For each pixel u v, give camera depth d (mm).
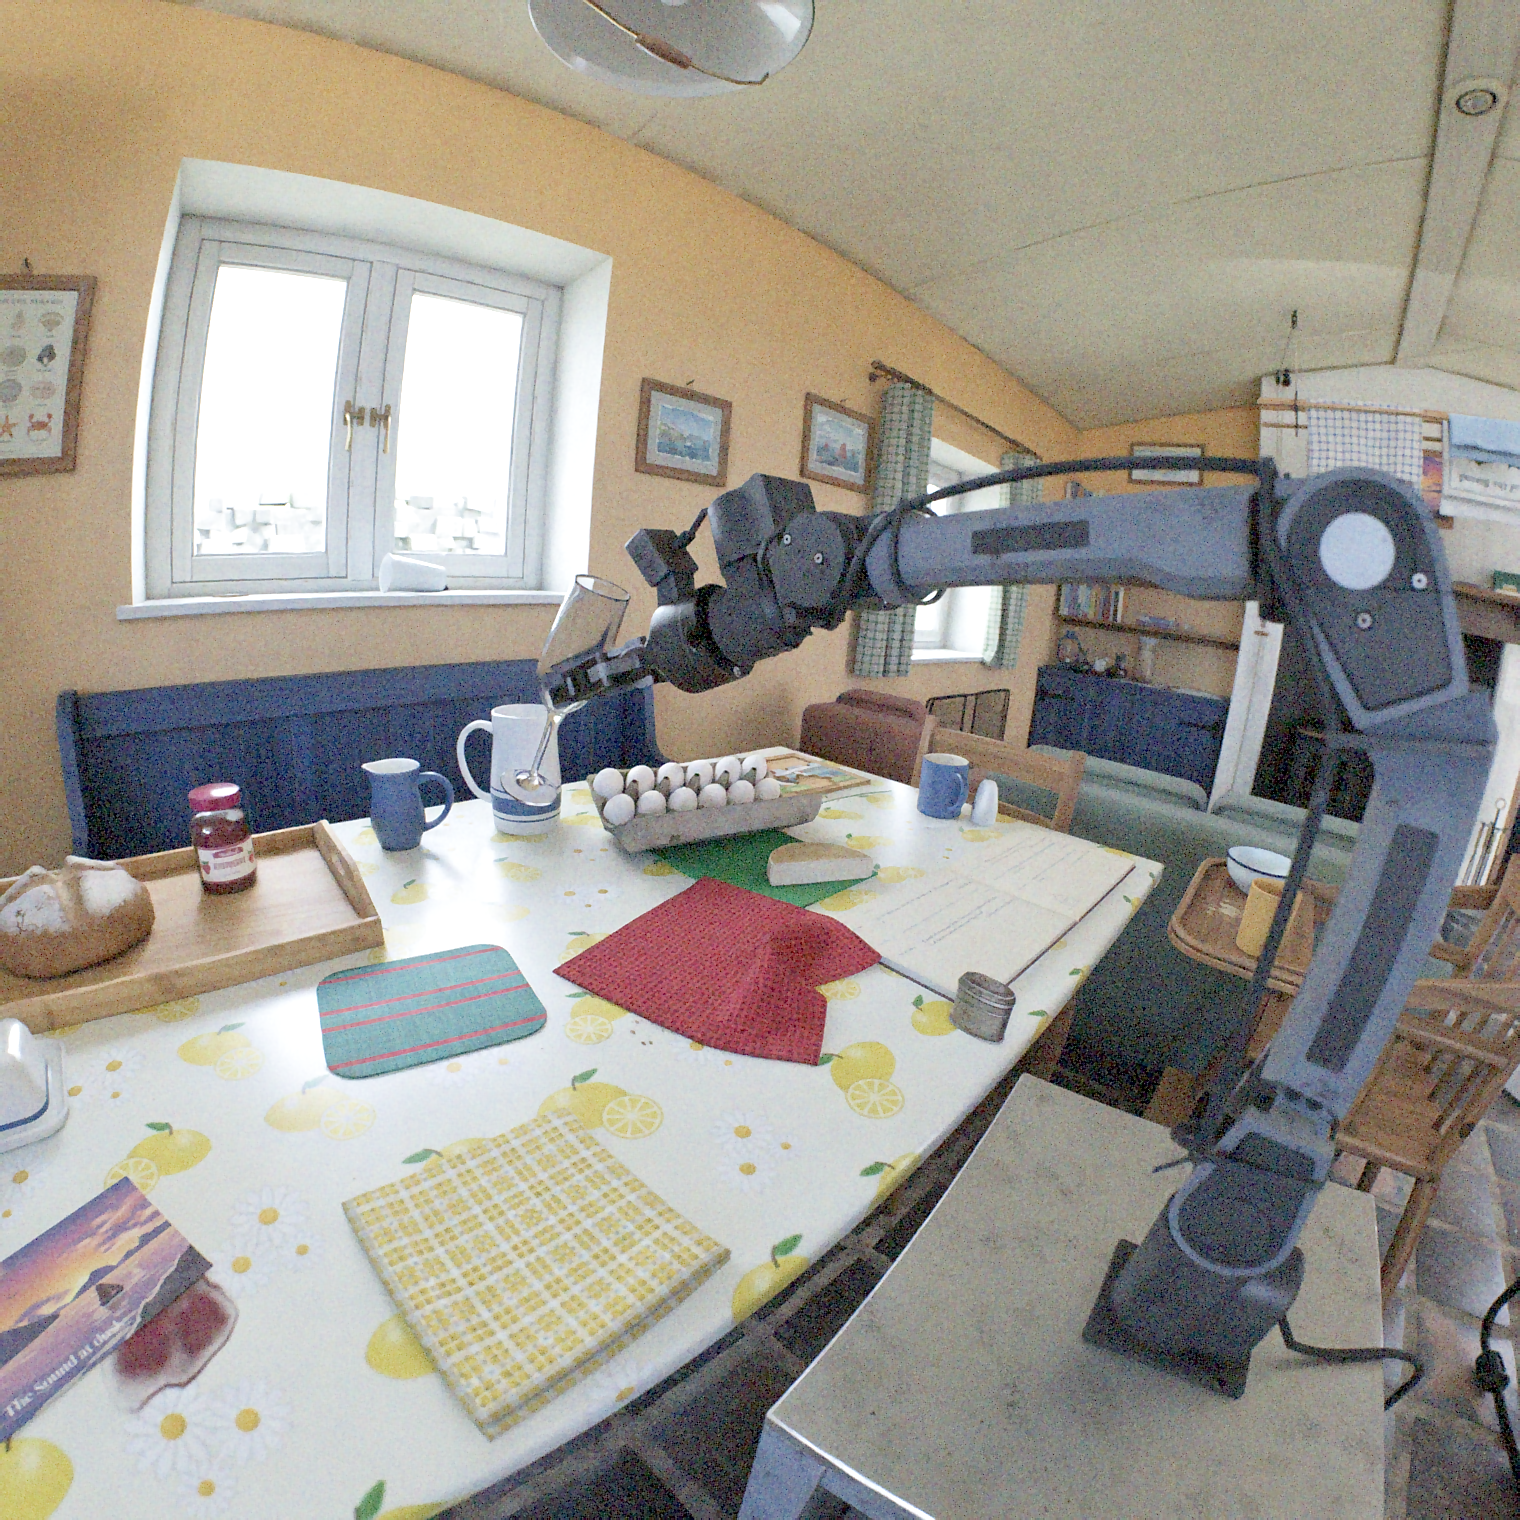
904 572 338
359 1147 339
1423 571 145
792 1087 453
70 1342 144
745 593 435
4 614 701
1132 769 1403
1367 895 179
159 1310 185
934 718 1382
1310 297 1648
